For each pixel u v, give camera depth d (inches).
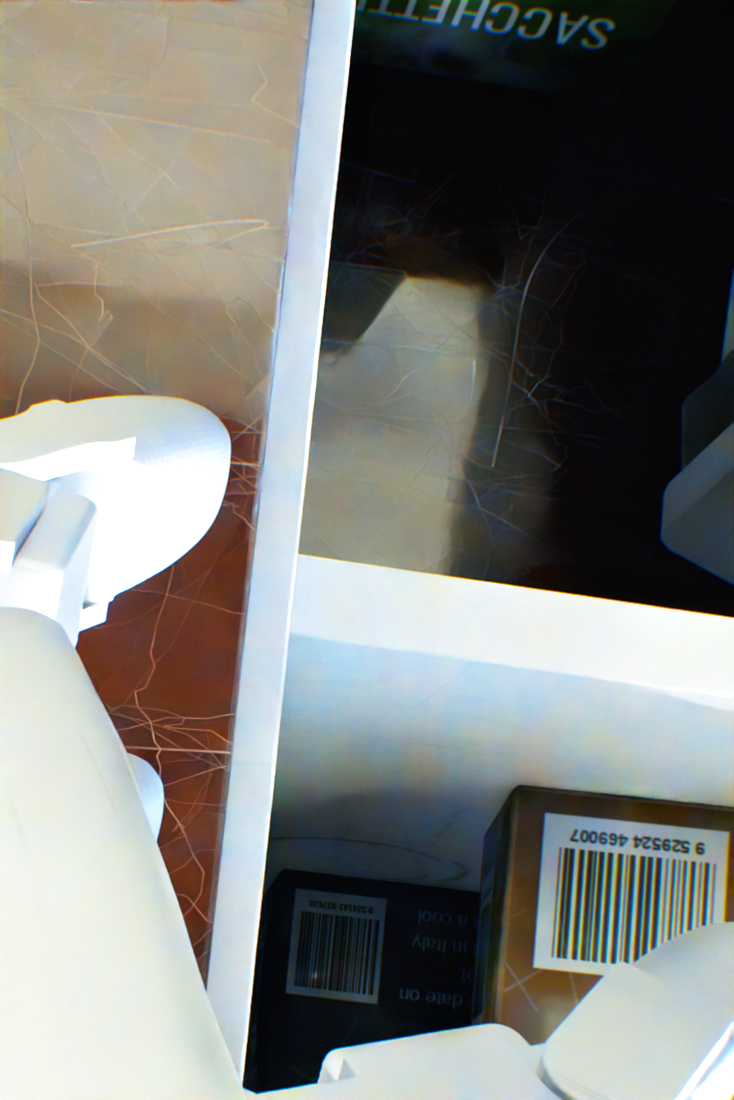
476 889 28.27
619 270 36.25
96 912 6.87
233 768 16.25
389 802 23.21
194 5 16.64
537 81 34.40
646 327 36.09
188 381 16.00
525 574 34.93
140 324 16.05
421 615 17.18
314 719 19.78
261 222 16.33
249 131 16.47
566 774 20.85
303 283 17.13
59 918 6.79
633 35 32.80
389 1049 8.05
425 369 35.45
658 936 21.10
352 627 17.09
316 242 17.21
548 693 17.89
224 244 16.26
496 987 21.15
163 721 15.44
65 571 9.04
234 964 15.94
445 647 17.15
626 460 35.56
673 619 17.43
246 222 16.32
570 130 36.68
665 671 17.33
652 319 36.14
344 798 23.27
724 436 28.36
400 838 25.25
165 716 15.45
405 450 35.12
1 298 15.95
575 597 17.37
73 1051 6.53
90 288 16.06
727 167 36.89
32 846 6.95
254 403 16.03
